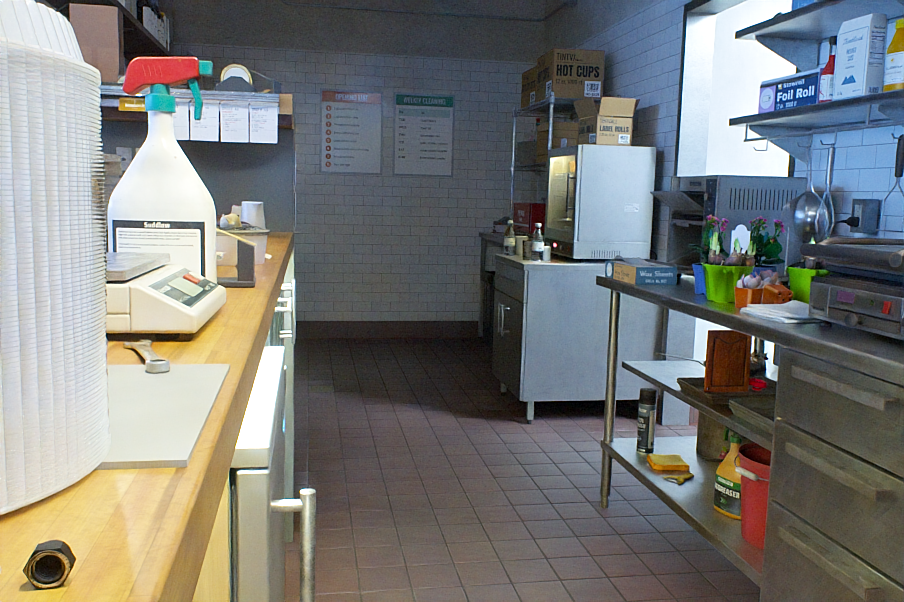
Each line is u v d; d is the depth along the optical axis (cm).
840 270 190.4
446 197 669.9
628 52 488.9
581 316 430.3
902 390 153.6
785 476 191.1
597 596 249.3
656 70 449.3
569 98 489.1
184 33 618.7
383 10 638.7
